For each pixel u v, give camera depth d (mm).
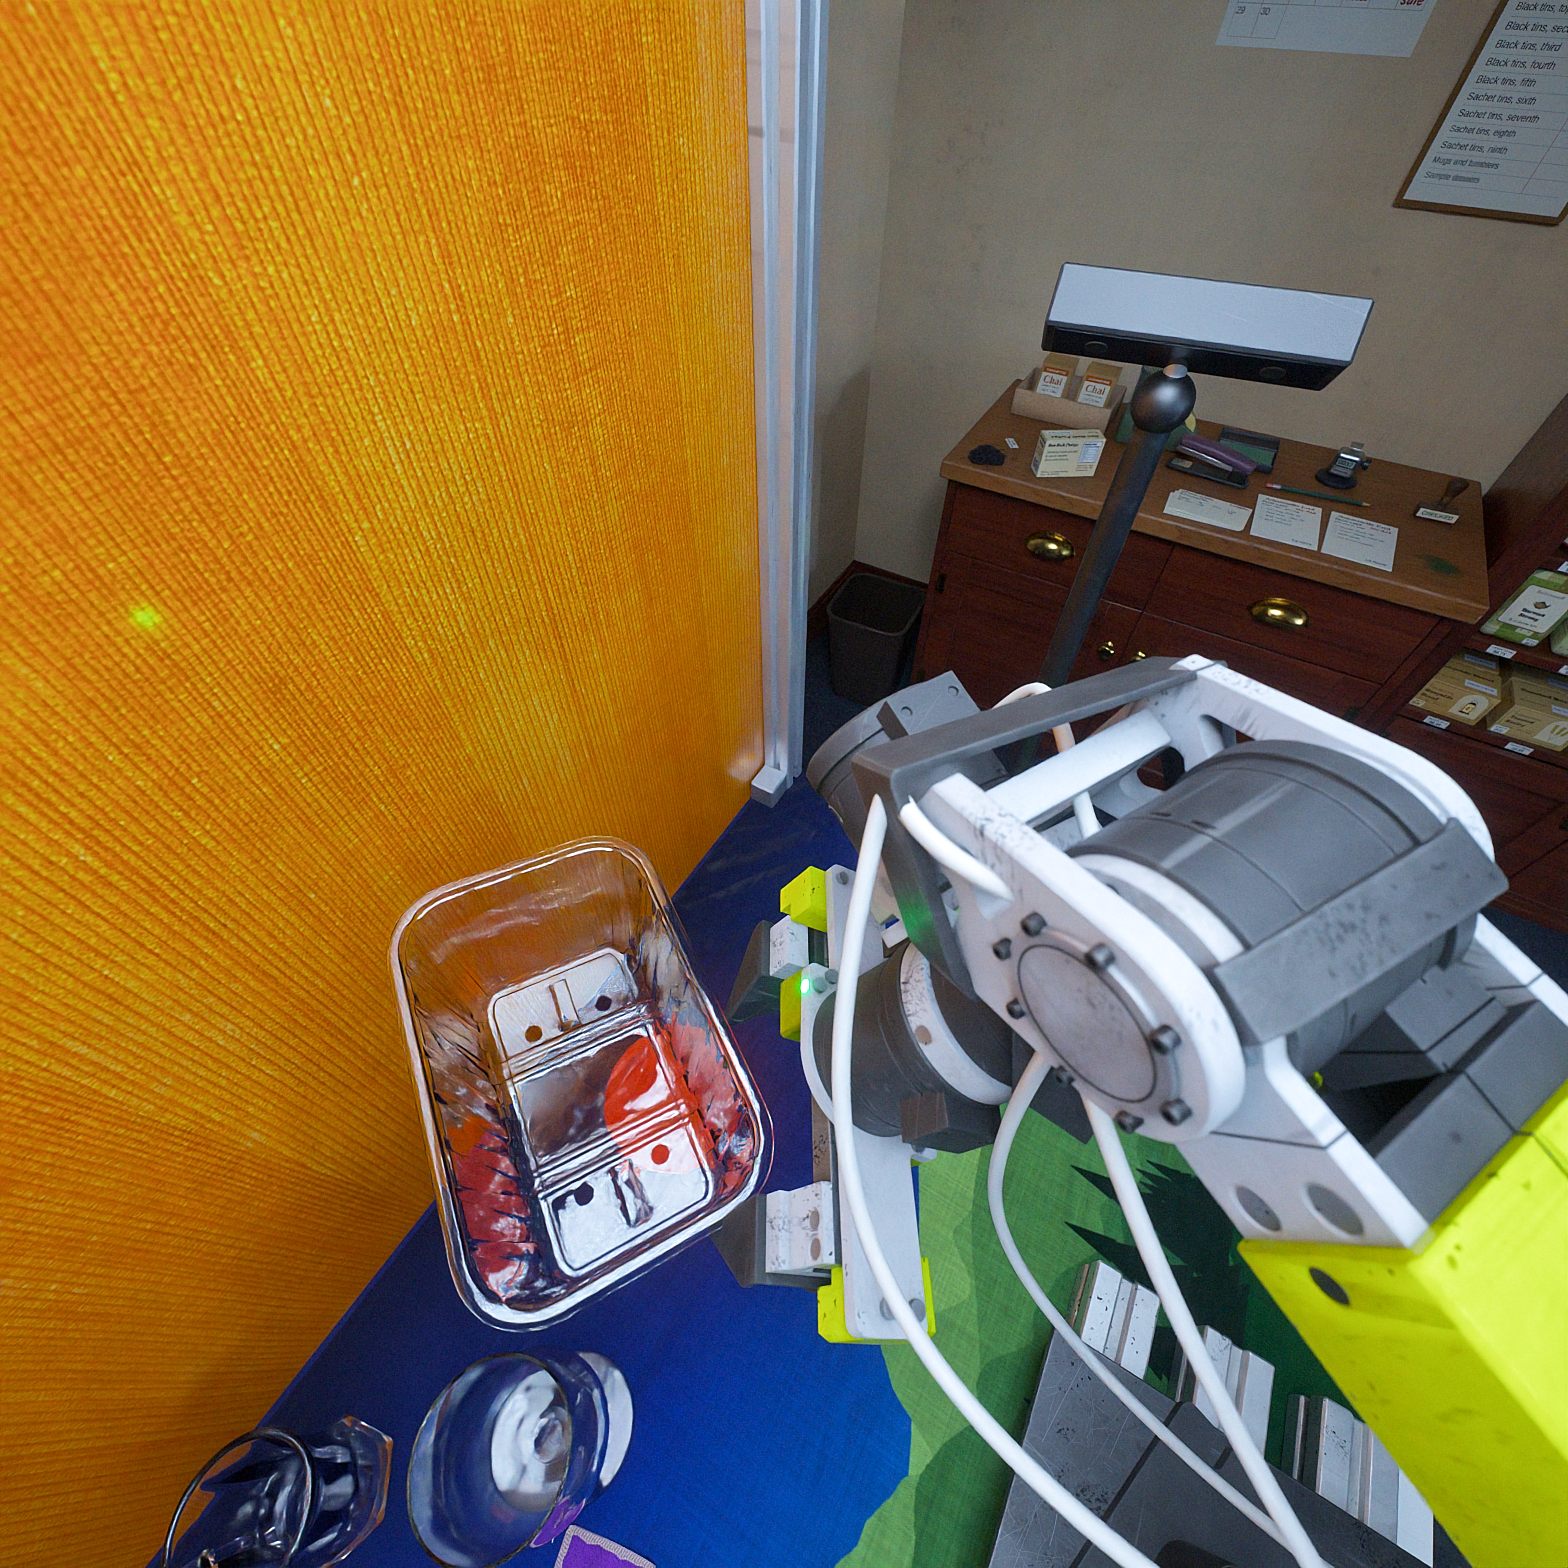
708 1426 439
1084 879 122
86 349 186
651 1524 412
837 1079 171
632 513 402
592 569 392
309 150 210
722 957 635
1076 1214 511
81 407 190
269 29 192
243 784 270
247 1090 329
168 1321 343
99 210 179
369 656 294
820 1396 448
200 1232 339
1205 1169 133
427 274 253
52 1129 259
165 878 258
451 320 268
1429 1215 103
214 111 189
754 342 435
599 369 339
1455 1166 107
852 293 1576
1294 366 300
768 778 730
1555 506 1111
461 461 295
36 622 199
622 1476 425
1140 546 1336
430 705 332
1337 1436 408
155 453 207
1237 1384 427
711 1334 467
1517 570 1188
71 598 204
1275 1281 123
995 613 1605
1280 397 1430
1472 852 120
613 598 418
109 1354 321
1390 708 1438
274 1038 331
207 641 239
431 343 265
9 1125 246
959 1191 520
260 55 193
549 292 299
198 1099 308
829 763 219
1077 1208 514
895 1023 219
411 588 299
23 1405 294
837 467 1866
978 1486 423
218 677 247
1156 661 179
